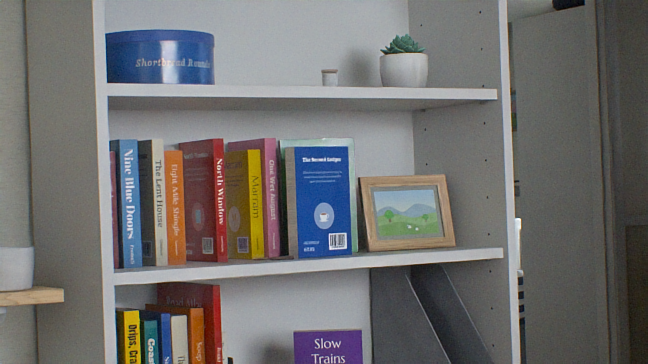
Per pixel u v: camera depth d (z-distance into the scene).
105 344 1.852
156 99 1.974
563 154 6.339
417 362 2.278
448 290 2.342
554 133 6.390
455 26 2.345
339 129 2.379
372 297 2.392
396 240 2.268
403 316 2.310
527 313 6.596
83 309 1.916
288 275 2.315
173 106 2.130
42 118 2.042
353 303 2.384
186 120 2.219
